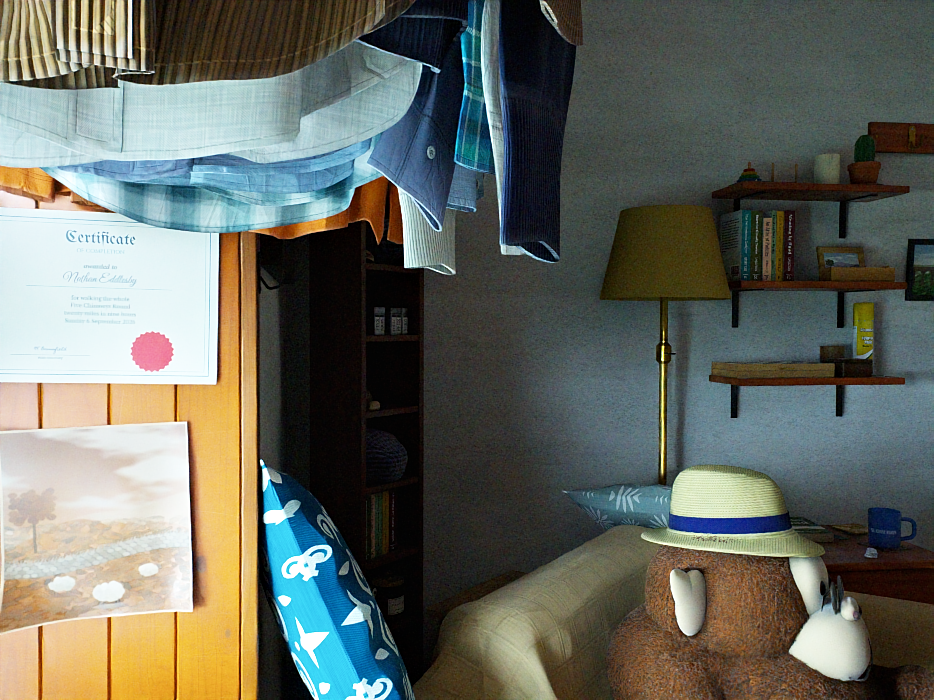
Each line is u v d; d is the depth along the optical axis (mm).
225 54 342
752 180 2411
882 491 2663
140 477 1018
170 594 1025
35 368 995
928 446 2686
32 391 999
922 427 2680
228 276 1033
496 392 2440
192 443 1032
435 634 2430
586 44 2454
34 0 320
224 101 458
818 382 2382
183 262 1020
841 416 2602
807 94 2578
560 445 2478
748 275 2389
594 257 2478
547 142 475
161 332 1019
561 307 2466
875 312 2640
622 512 1968
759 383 2352
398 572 2203
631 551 1751
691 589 1290
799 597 1315
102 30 310
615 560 1678
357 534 1988
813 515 2625
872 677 1379
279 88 463
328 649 1034
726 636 1302
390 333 2106
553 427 2473
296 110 472
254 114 459
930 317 2673
